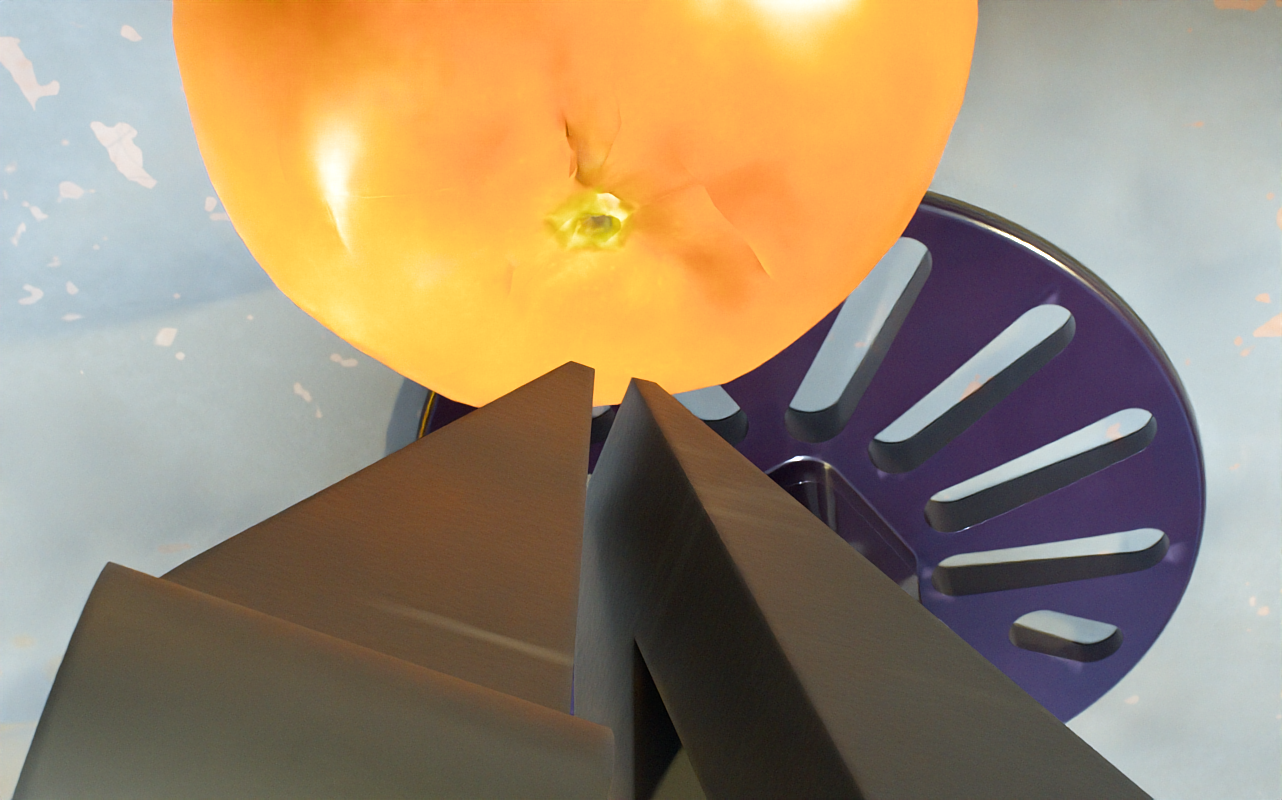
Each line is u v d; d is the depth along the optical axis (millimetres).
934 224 275
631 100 204
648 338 221
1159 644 319
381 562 128
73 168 269
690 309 220
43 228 273
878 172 216
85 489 296
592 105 204
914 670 137
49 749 94
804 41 205
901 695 133
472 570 131
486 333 219
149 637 98
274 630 101
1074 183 276
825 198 214
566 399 161
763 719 134
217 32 214
